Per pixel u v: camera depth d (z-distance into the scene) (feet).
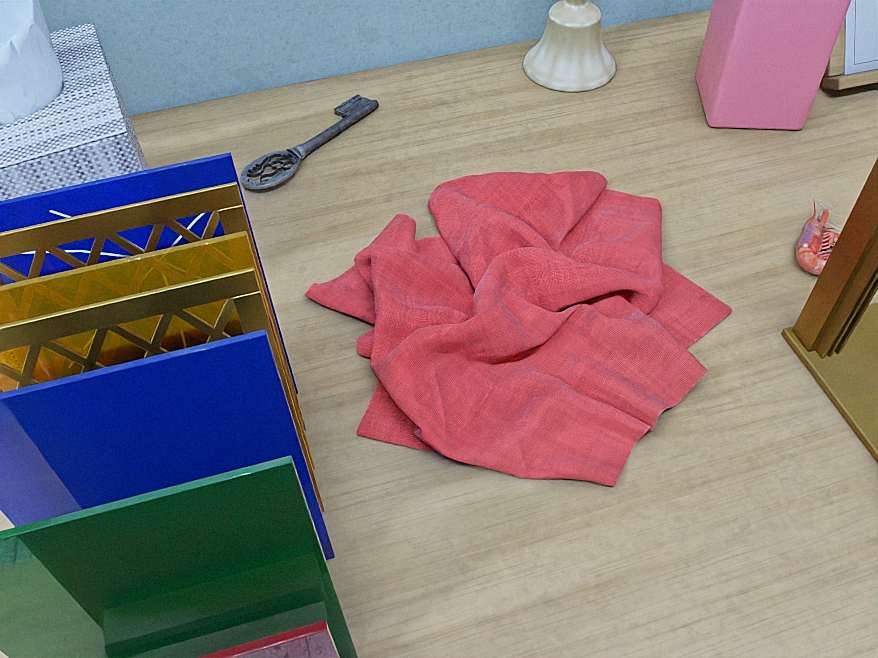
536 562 1.283
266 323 1.008
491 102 2.142
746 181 1.898
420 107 2.135
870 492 1.345
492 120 2.087
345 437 1.451
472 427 1.420
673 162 1.952
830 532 1.300
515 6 2.280
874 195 1.251
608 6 2.370
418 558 1.293
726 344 1.569
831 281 1.407
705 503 1.343
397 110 2.129
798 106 1.961
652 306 1.587
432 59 2.295
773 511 1.329
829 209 1.825
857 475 1.368
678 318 1.610
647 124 2.059
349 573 1.279
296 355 1.581
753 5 1.767
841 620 1.203
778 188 1.878
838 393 1.460
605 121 2.072
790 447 1.410
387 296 1.522
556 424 1.419
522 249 1.552
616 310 1.583
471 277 1.637
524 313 1.504
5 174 1.260
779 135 2.016
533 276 1.554
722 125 2.025
